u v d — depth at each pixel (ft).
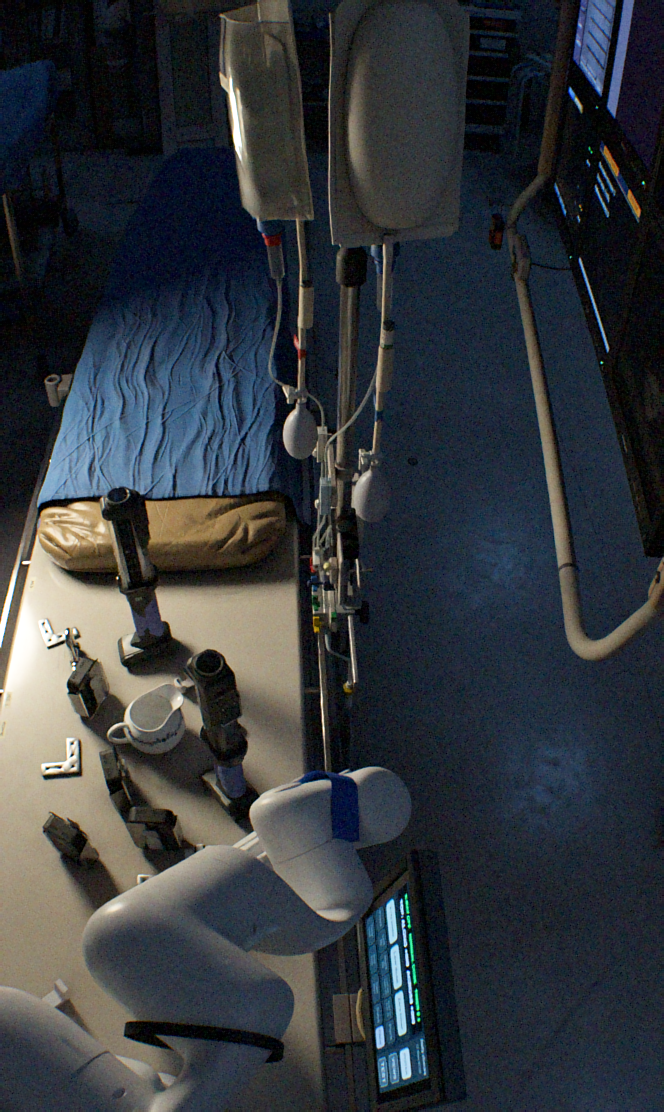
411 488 9.189
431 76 2.238
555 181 6.630
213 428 5.278
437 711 7.279
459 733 7.130
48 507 4.856
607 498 9.198
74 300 11.818
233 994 1.483
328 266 12.556
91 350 5.875
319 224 13.602
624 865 6.271
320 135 16.784
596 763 6.933
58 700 4.189
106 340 5.964
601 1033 5.305
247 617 4.616
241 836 3.735
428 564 8.445
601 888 6.138
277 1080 2.951
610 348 4.803
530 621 7.986
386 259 2.729
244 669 4.381
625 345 4.517
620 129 4.515
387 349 2.922
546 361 10.988
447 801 6.682
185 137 10.133
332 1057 5.206
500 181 15.341
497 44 14.603
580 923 5.937
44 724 4.085
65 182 15.094
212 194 7.825
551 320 11.730
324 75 15.768
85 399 5.458
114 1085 1.352
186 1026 1.434
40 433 9.686
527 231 13.778
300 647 4.502
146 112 9.955
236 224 7.324
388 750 7.001
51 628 4.486
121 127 10.085
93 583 4.739
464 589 8.237
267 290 6.461
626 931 5.875
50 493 4.848
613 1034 5.293
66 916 3.396
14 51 14.319
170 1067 2.958
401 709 7.285
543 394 5.332
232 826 3.768
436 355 10.957
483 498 9.121
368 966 3.132
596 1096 4.959
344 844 2.376
